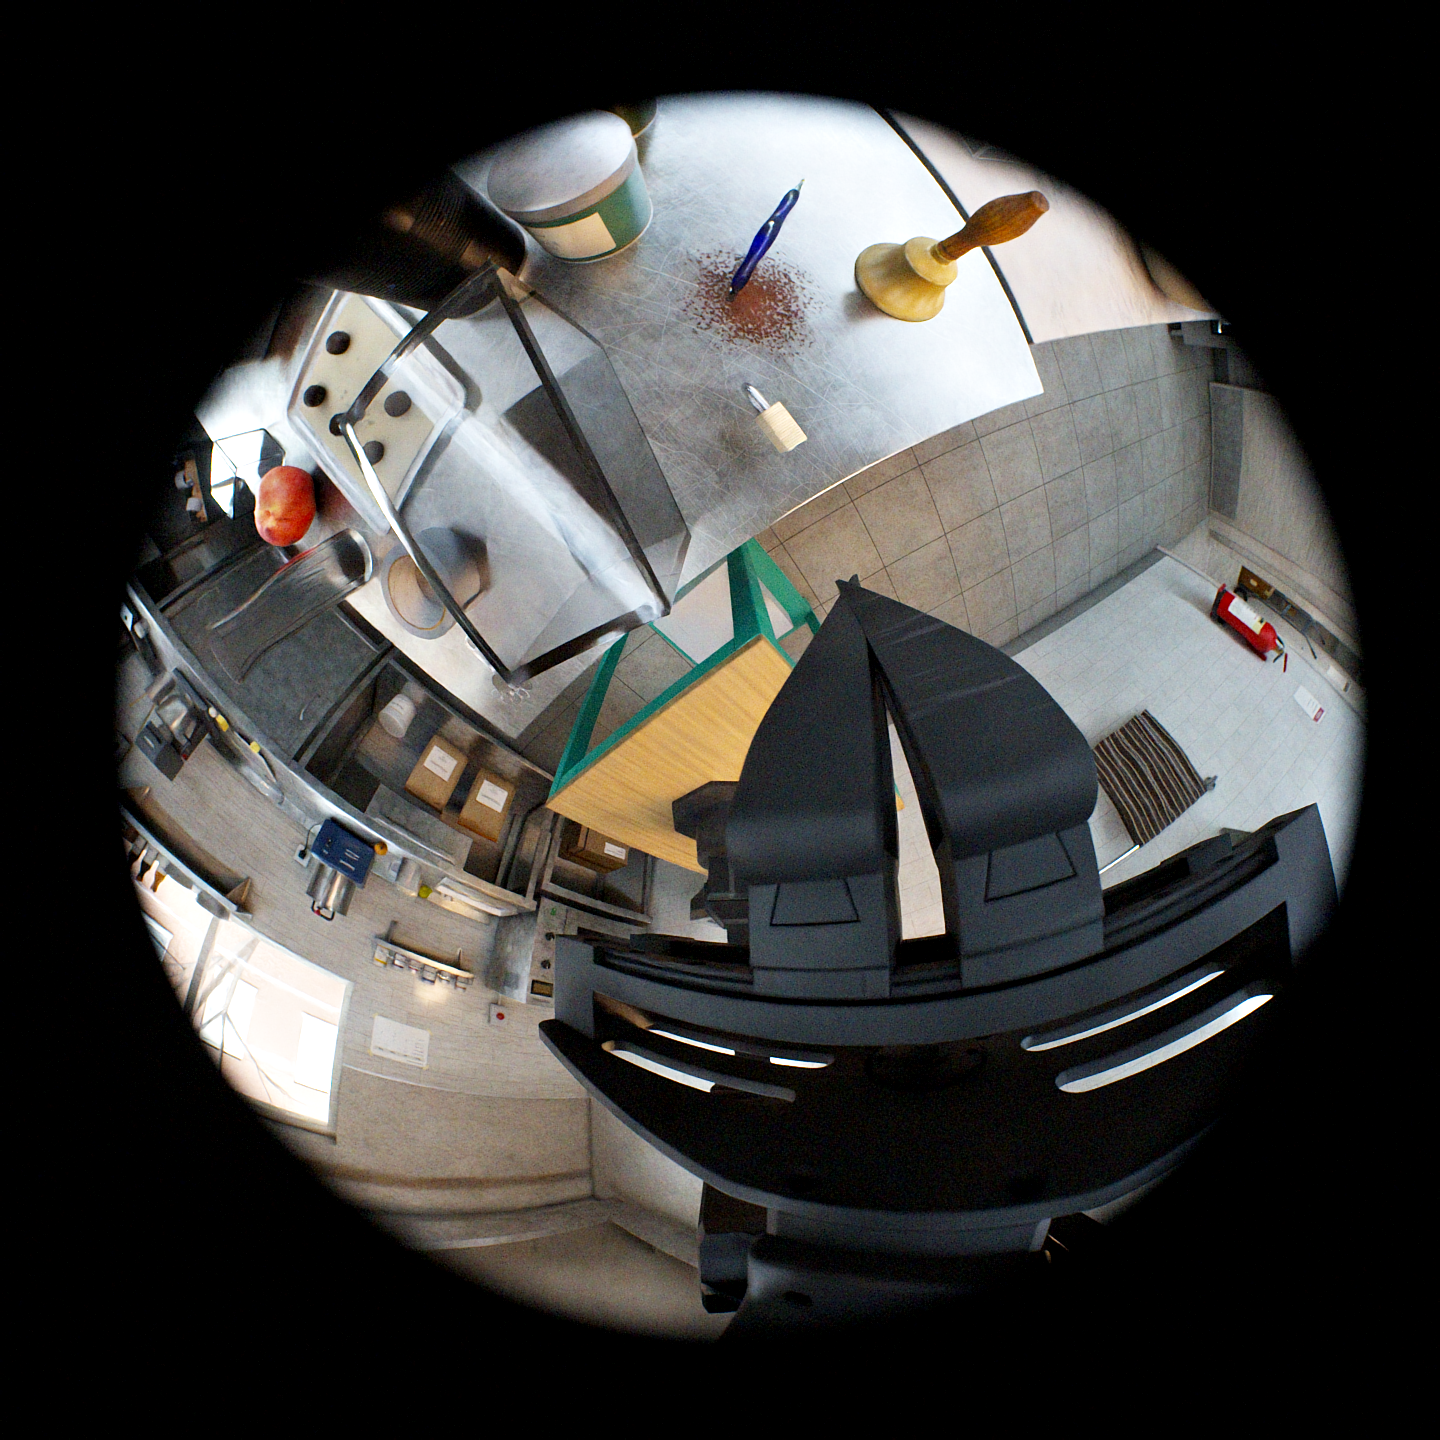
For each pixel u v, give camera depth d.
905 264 0.071
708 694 0.372
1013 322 0.098
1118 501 0.770
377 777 1.172
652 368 0.164
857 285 0.109
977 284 0.080
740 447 0.218
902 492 0.949
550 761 1.827
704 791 0.486
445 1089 0.565
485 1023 1.000
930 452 0.832
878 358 0.157
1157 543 0.843
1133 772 0.670
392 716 1.044
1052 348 0.397
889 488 0.943
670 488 0.239
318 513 0.144
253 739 0.353
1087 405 0.512
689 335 0.146
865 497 0.971
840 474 0.235
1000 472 0.839
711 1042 0.053
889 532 1.060
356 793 1.023
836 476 0.236
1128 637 0.912
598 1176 0.645
